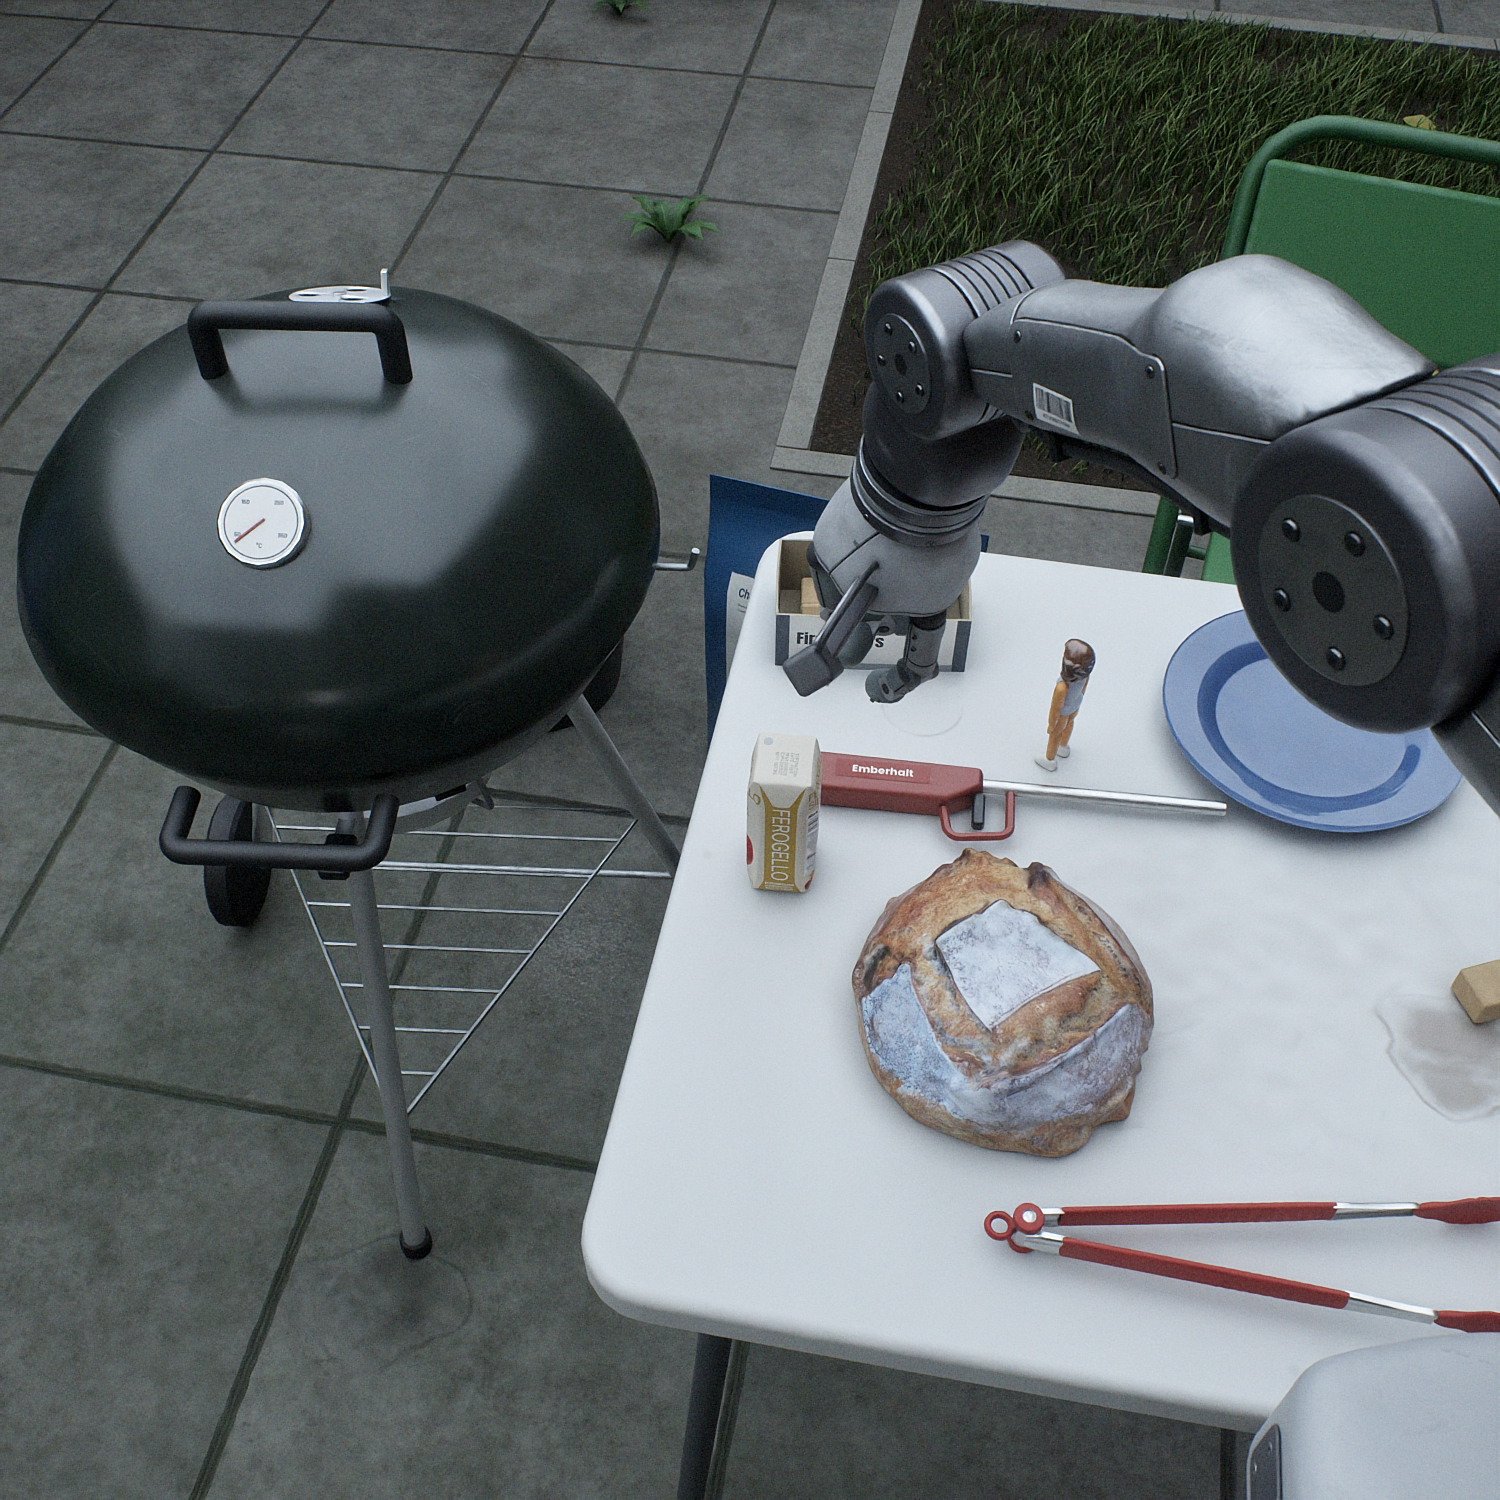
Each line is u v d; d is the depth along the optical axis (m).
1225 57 3.068
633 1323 1.552
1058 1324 0.831
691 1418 1.154
